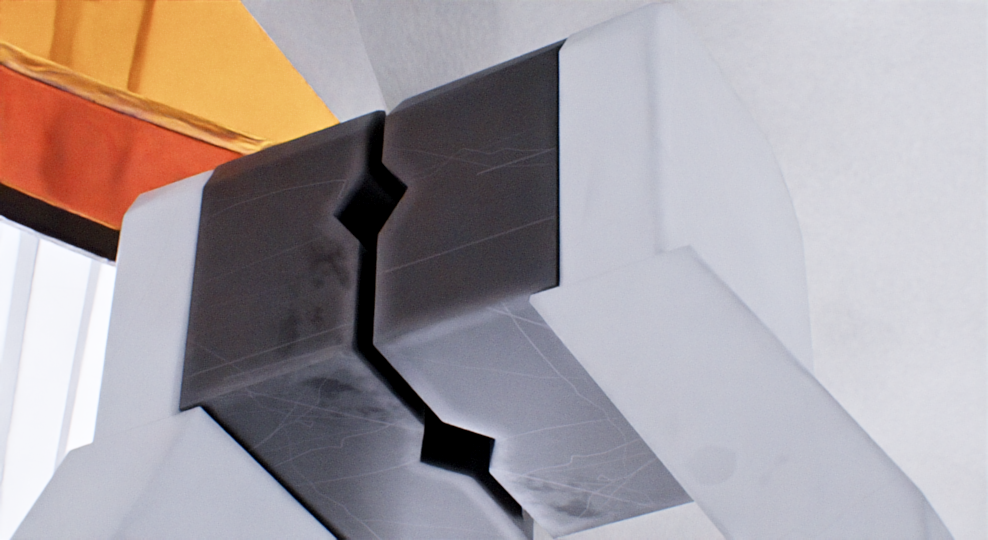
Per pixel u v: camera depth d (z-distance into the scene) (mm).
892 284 157
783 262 127
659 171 114
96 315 276
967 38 140
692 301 108
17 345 298
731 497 99
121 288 128
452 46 135
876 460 97
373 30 129
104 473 120
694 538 163
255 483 123
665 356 106
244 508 123
